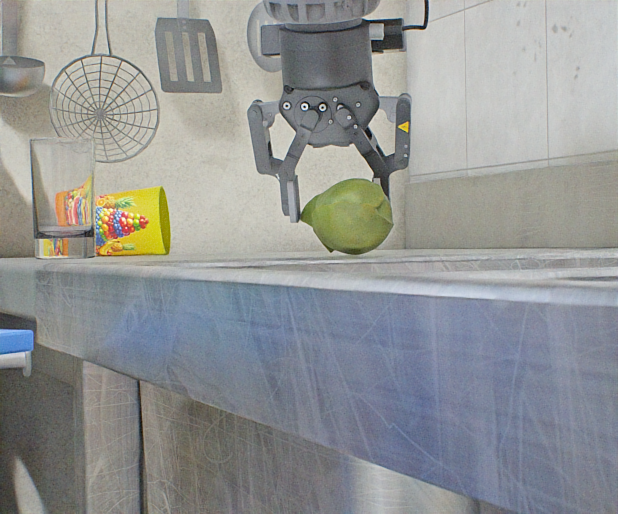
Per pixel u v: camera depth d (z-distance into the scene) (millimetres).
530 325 312
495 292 329
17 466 1737
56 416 1754
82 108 1761
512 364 320
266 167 1175
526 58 1612
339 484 558
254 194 1843
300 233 1867
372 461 400
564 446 300
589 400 290
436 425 359
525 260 1013
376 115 1904
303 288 449
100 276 738
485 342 333
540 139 1587
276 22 1816
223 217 1828
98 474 899
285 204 1190
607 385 284
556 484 303
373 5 1115
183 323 586
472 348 339
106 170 1772
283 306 467
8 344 782
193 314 571
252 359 500
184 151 1808
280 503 627
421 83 1878
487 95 1703
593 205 1455
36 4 1738
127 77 1781
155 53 1793
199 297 562
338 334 421
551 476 305
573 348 295
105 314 729
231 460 694
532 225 1575
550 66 1562
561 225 1516
